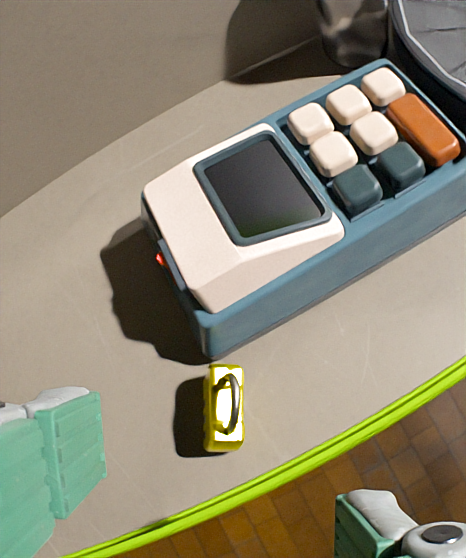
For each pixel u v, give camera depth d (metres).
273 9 0.236
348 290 0.205
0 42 0.181
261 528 0.819
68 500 0.074
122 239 0.243
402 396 0.184
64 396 0.088
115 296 0.232
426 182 0.176
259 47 0.257
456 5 0.207
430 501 0.761
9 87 0.205
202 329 0.185
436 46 0.200
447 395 0.824
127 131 0.269
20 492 0.056
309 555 0.779
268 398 0.197
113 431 0.208
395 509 0.089
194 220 0.184
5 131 0.226
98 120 0.252
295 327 0.206
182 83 0.257
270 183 0.188
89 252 0.246
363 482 0.807
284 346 0.204
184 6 0.213
